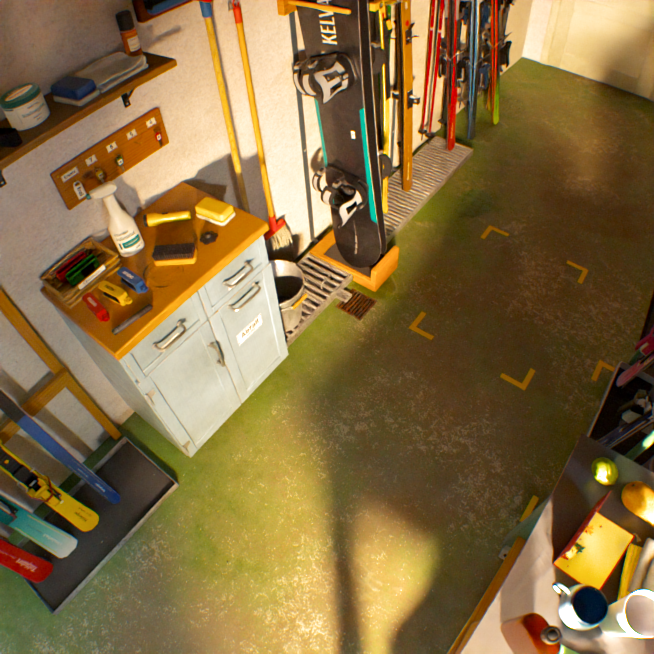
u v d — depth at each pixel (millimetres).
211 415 1880
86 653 1506
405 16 2105
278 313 1917
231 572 1689
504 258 2557
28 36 1047
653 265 2473
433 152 3104
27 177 1242
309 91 1727
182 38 1419
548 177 2973
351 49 1650
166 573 1691
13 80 1076
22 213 1281
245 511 1830
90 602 1622
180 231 1556
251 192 2077
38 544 1602
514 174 3001
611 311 2301
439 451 1934
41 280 1396
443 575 1639
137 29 1281
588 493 1055
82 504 1725
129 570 1699
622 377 1879
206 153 1758
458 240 2656
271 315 1885
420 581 1633
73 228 1450
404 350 2242
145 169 1571
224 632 1557
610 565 935
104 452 2005
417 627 1536
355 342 2285
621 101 3591
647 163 3052
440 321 2329
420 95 2888
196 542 1762
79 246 1475
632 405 1390
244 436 2026
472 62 2844
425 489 1843
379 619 1562
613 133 3287
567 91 3687
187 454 1872
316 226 2649
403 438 1980
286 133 2069
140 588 1657
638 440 1738
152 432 2056
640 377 1906
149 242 1535
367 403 2089
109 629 1562
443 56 2713
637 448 1147
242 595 1636
